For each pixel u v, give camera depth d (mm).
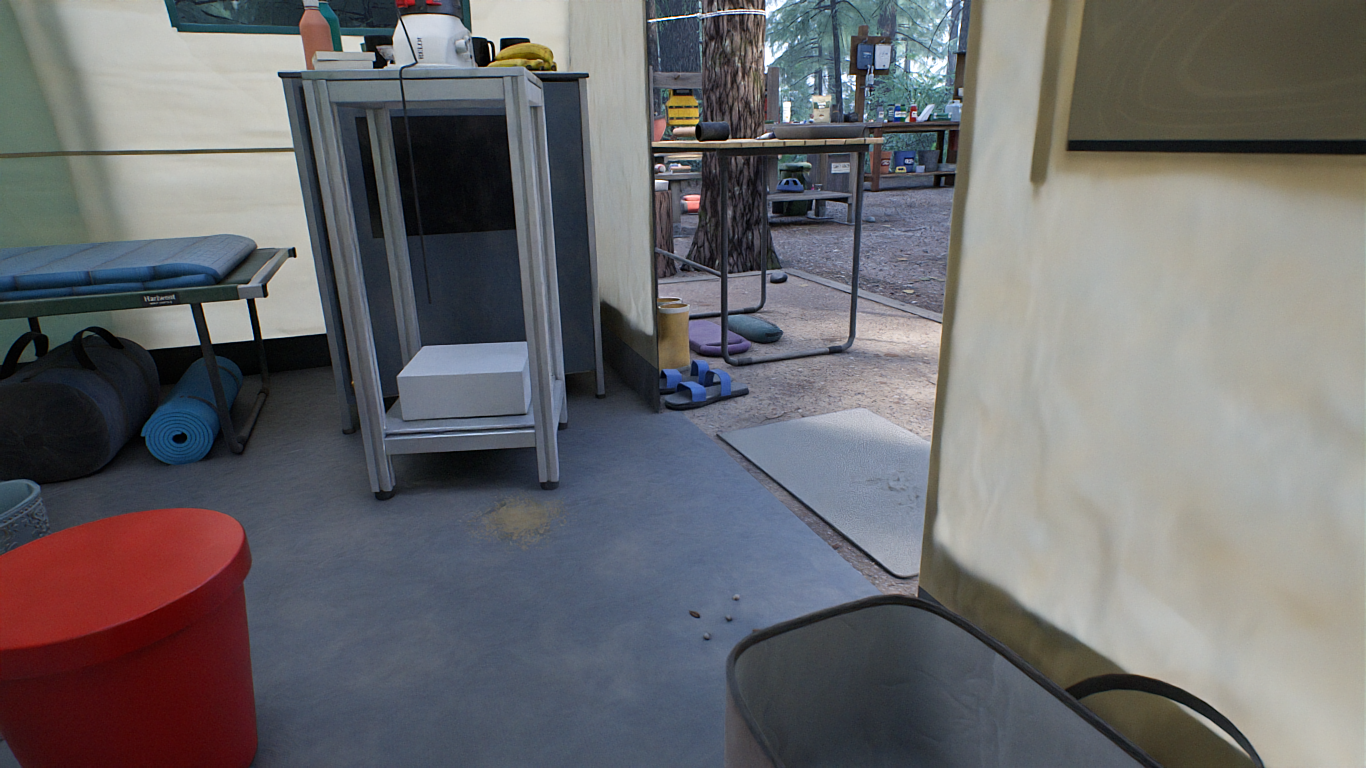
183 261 1687
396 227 1759
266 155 2266
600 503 1562
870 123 5903
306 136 1735
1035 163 759
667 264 4055
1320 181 528
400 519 1516
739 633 1146
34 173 2109
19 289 1569
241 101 2183
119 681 749
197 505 1595
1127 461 699
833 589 1250
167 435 1773
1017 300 805
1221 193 591
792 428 1928
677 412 2062
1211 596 640
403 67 1323
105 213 2208
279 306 2435
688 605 1217
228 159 2240
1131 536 711
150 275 1643
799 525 1456
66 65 2027
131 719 769
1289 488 576
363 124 1767
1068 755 673
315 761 928
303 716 1001
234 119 2198
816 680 815
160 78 2101
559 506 1553
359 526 1492
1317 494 558
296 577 1322
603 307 2478
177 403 1802
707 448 1822
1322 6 508
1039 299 774
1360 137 502
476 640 1144
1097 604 750
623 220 2113
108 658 726
